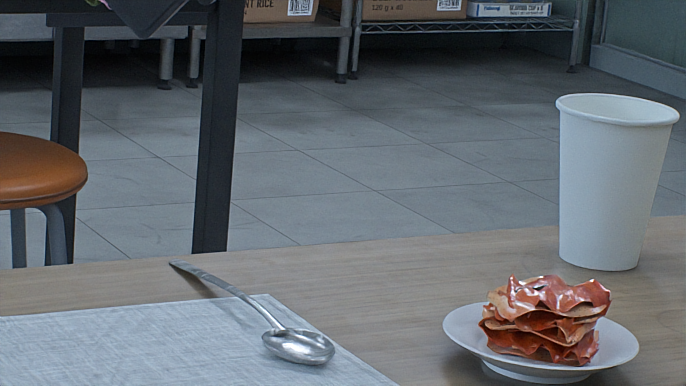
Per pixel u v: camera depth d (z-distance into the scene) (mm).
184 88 5403
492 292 1127
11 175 2523
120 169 4442
